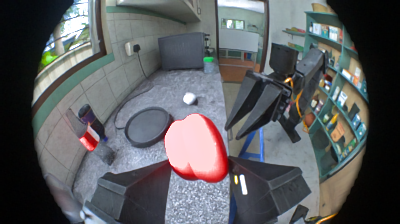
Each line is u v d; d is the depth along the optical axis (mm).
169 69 766
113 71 399
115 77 424
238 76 2798
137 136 295
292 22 998
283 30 1223
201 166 94
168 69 765
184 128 111
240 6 2723
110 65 367
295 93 211
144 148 280
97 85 310
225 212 149
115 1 185
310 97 258
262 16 2998
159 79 672
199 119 115
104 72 338
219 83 562
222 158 98
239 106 155
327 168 488
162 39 601
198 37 585
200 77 637
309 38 648
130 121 348
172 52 669
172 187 199
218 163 95
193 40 602
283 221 128
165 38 595
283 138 385
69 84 151
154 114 371
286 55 136
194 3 833
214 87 528
